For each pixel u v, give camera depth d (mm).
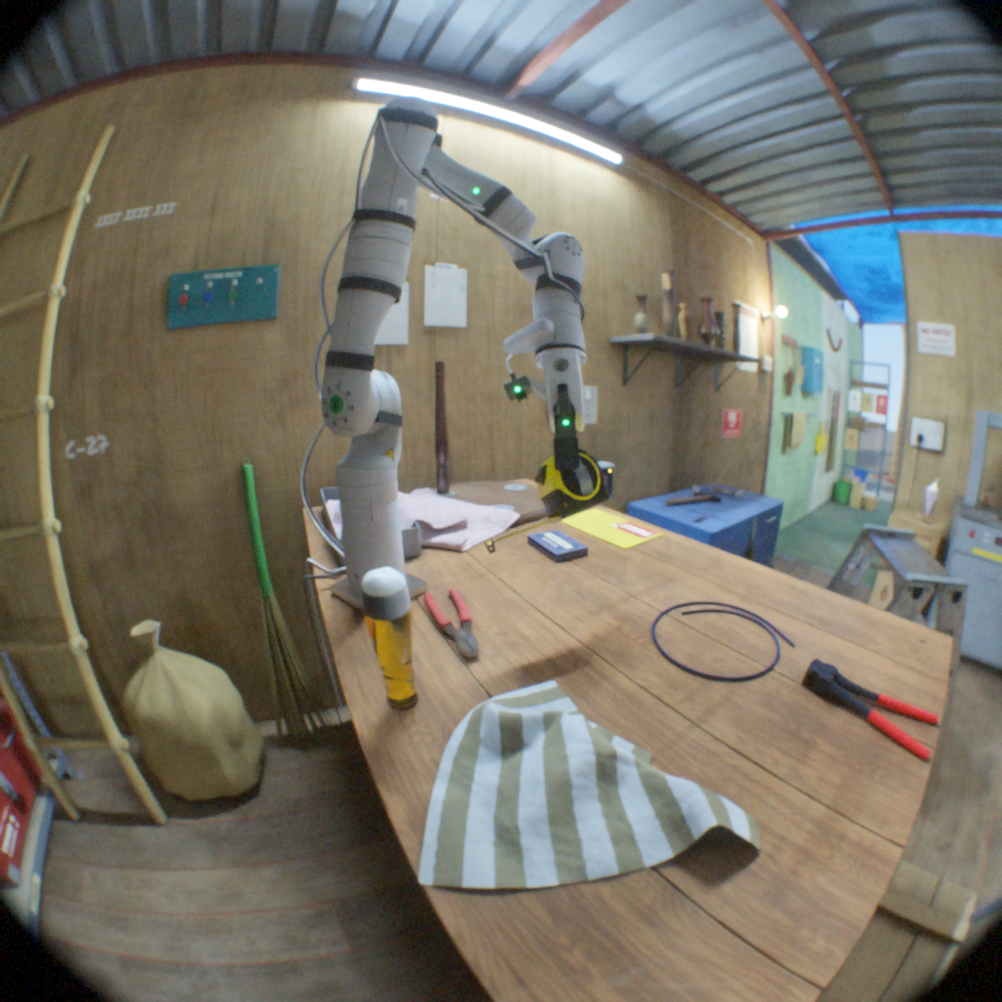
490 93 1105
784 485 2893
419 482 1299
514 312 1347
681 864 189
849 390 3686
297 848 679
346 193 965
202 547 964
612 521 963
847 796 195
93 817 437
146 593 872
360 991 314
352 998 289
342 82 821
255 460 1016
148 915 264
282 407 1030
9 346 470
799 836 179
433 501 1022
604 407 1644
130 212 621
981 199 688
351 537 559
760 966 83
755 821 206
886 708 275
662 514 1594
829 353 3200
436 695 400
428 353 1226
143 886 339
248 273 878
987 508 1049
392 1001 305
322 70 768
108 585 793
